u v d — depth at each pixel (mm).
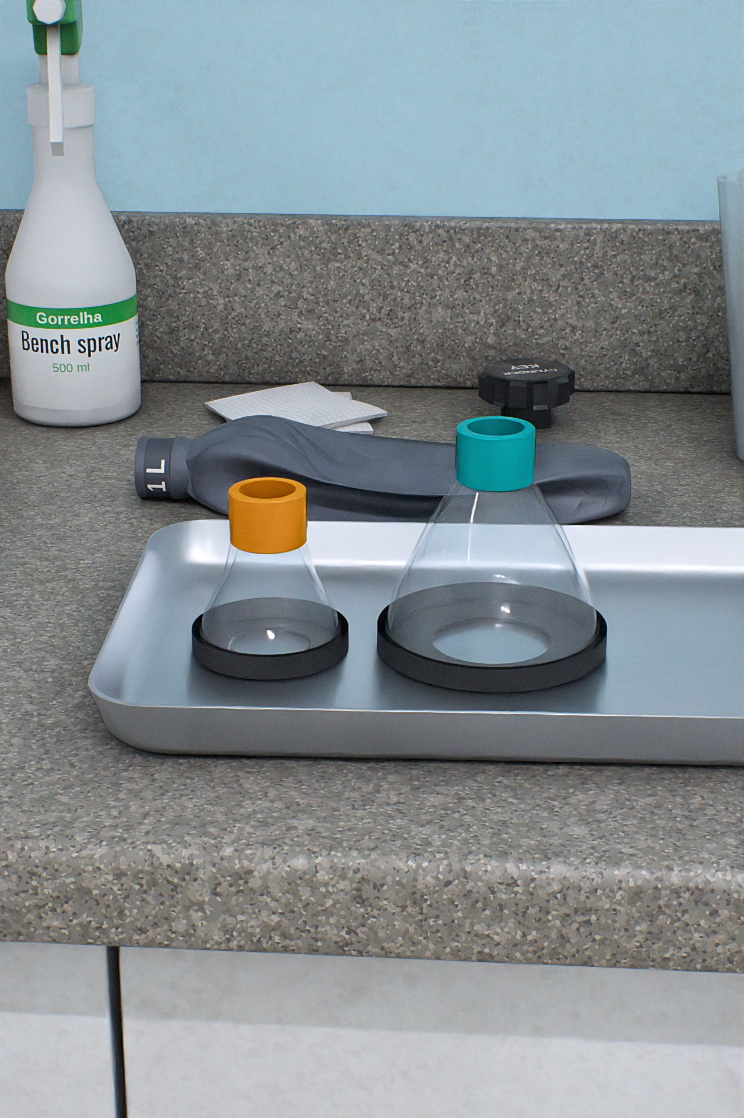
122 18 1168
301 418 1124
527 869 680
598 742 735
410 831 698
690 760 739
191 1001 736
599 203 1183
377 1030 734
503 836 695
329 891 686
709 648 839
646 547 913
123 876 691
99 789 728
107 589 909
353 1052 738
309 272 1191
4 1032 747
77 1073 751
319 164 1188
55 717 784
